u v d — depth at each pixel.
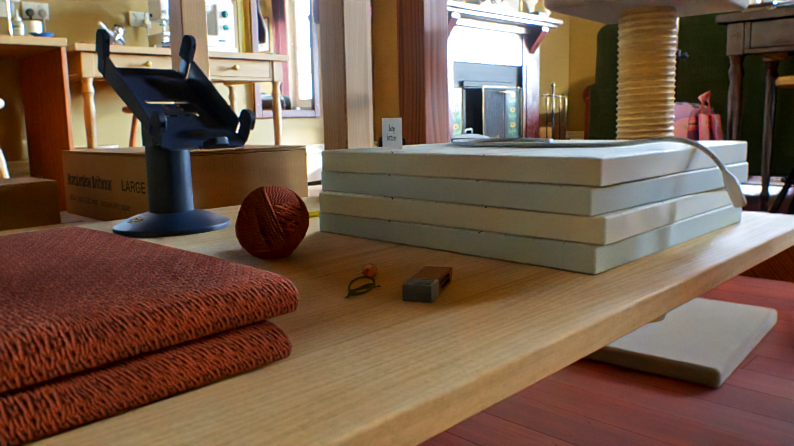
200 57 1.522
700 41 2.859
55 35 3.199
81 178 1.230
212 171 1.090
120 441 0.227
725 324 1.119
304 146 1.220
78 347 0.232
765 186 2.596
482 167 0.513
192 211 0.694
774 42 2.149
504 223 0.502
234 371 0.280
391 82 4.598
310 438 0.227
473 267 0.484
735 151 0.628
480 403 0.283
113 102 3.430
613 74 3.176
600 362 1.044
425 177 0.556
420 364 0.294
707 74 2.853
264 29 4.018
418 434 0.256
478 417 0.862
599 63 3.230
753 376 0.969
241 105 3.972
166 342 0.258
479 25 4.726
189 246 0.593
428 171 0.554
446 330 0.341
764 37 2.168
